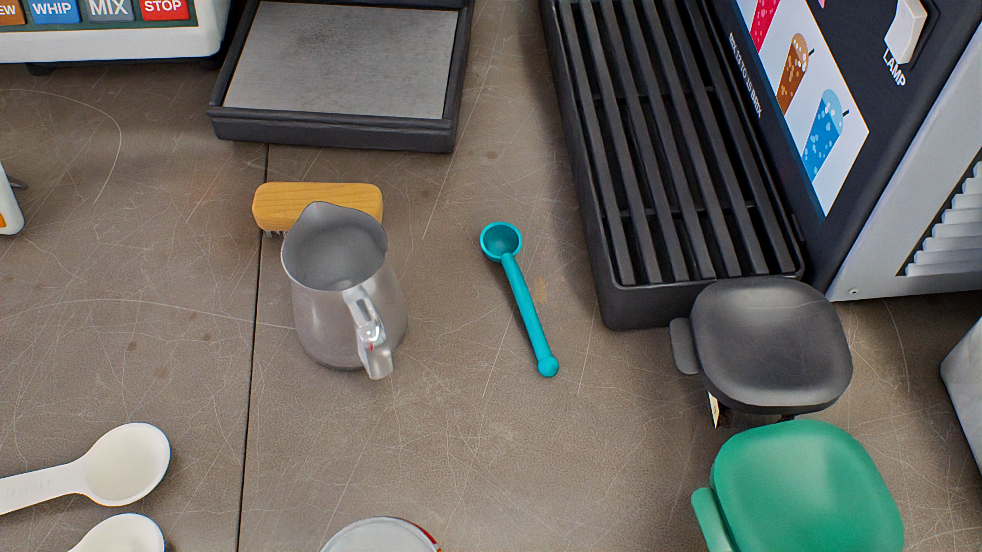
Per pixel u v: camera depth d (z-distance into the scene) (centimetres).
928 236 52.8
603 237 58.8
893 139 46.8
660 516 53.2
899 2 43.3
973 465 55.2
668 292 57.1
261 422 56.9
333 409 57.4
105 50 70.4
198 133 72.3
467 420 56.9
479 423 56.8
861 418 57.1
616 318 59.2
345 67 71.0
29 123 72.9
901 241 53.1
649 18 72.4
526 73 76.6
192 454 55.6
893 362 59.5
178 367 59.3
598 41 70.7
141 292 62.9
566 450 55.7
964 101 43.5
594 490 54.2
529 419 57.0
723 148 63.7
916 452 55.7
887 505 45.5
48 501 53.8
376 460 55.3
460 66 70.4
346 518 53.1
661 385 58.5
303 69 70.8
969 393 55.2
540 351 58.7
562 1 73.7
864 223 52.3
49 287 63.2
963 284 57.9
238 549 52.0
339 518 53.1
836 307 62.2
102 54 70.7
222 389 58.3
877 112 48.1
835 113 52.9
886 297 62.7
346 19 74.5
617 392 58.2
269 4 75.7
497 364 59.4
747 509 45.4
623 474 54.8
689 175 69.0
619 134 64.5
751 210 61.7
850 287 56.9
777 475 46.9
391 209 67.5
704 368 50.5
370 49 72.3
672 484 54.4
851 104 50.8
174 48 70.6
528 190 68.6
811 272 58.2
